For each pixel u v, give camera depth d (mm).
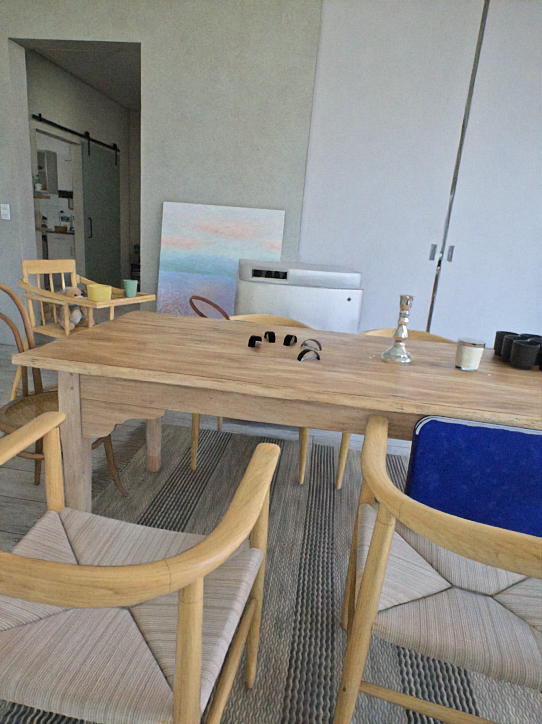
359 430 1279
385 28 3111
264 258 3487
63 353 1352
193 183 3494
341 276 2607
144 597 614
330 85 3249
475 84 3122
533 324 3477
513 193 3263
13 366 3547
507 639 876
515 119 3142
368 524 1168
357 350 1681
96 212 6676
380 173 3353
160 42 3269
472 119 3179
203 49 3241
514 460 1100
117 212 7315
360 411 1264
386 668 1282
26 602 876
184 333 1725
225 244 3512
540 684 805
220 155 3413
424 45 3105
